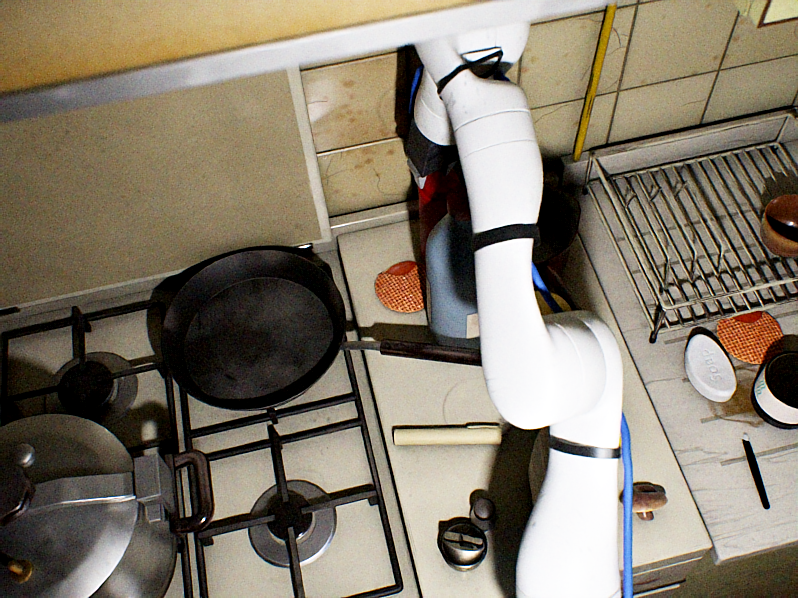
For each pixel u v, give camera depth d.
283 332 1.198
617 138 1.297
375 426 1.157
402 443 1.089
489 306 0.730
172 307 1.185
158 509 0.927
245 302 1.228
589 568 0.728
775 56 1.226
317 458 1.136
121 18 0.407
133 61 0.429
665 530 1.028
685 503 1.045
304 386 1.150
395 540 1.072
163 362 1.187
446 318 1.104
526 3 0.453
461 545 0.994
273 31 0.433
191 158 1.083
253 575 1.056
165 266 1.237
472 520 1.030
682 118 1.294
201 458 0.944
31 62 0.415
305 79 1.062
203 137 1.060
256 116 1.053
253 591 1.046
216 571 1.061
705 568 1.171
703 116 1.304
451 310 1.082
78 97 0.436
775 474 1.074
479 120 0.738
